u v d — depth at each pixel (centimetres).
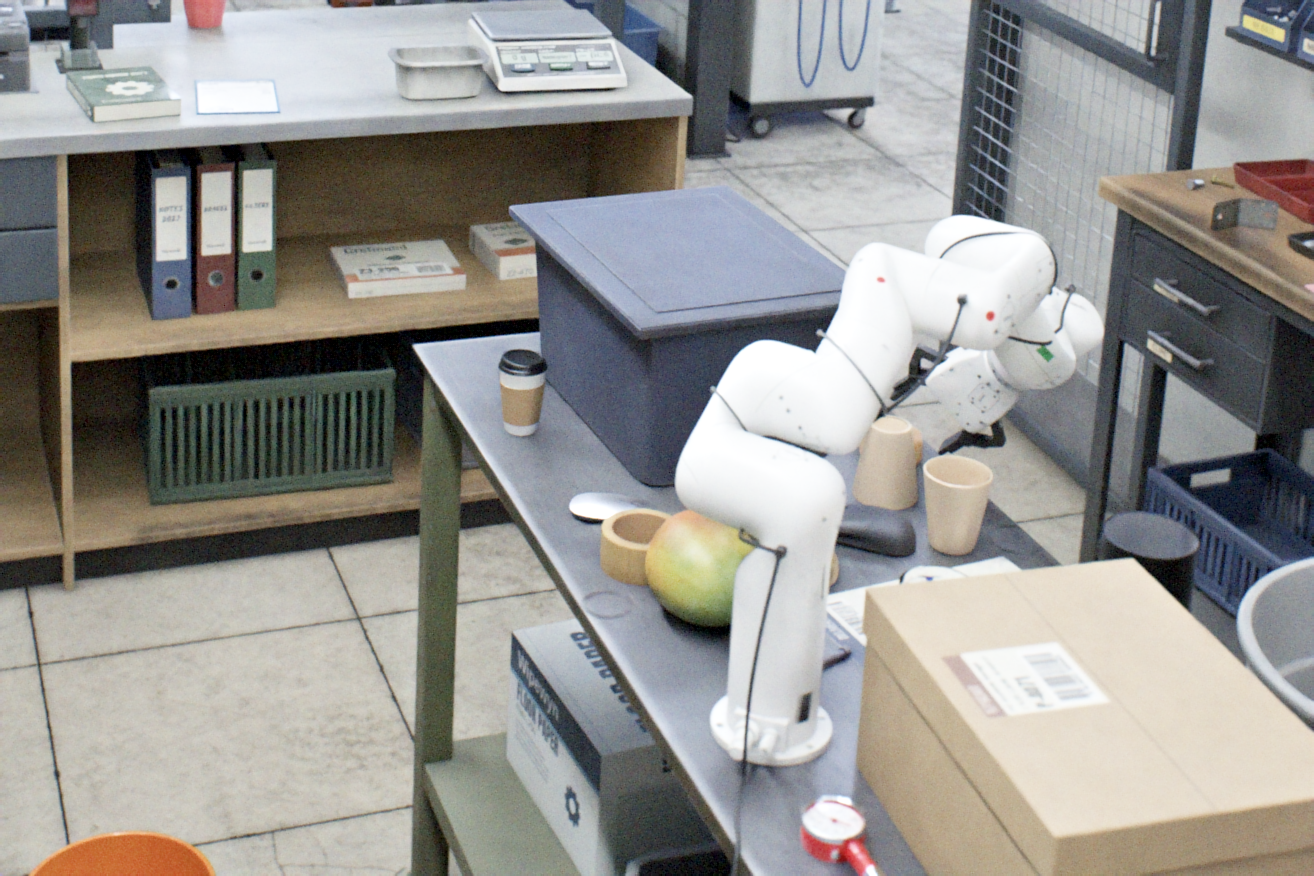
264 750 355.9
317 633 393.0
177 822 335.7
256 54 437.9
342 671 380.8
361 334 457.6
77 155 437.9
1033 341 241.1
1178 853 171.1
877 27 717.4
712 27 679.3
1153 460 438.1
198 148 420.3
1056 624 199.1
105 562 408.6
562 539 250.8
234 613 398.5
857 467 265.7
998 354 244.3
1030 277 223.7
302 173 456.5
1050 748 178.9
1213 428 451.5
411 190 466.6
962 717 183.3
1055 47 505.5
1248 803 172.6
